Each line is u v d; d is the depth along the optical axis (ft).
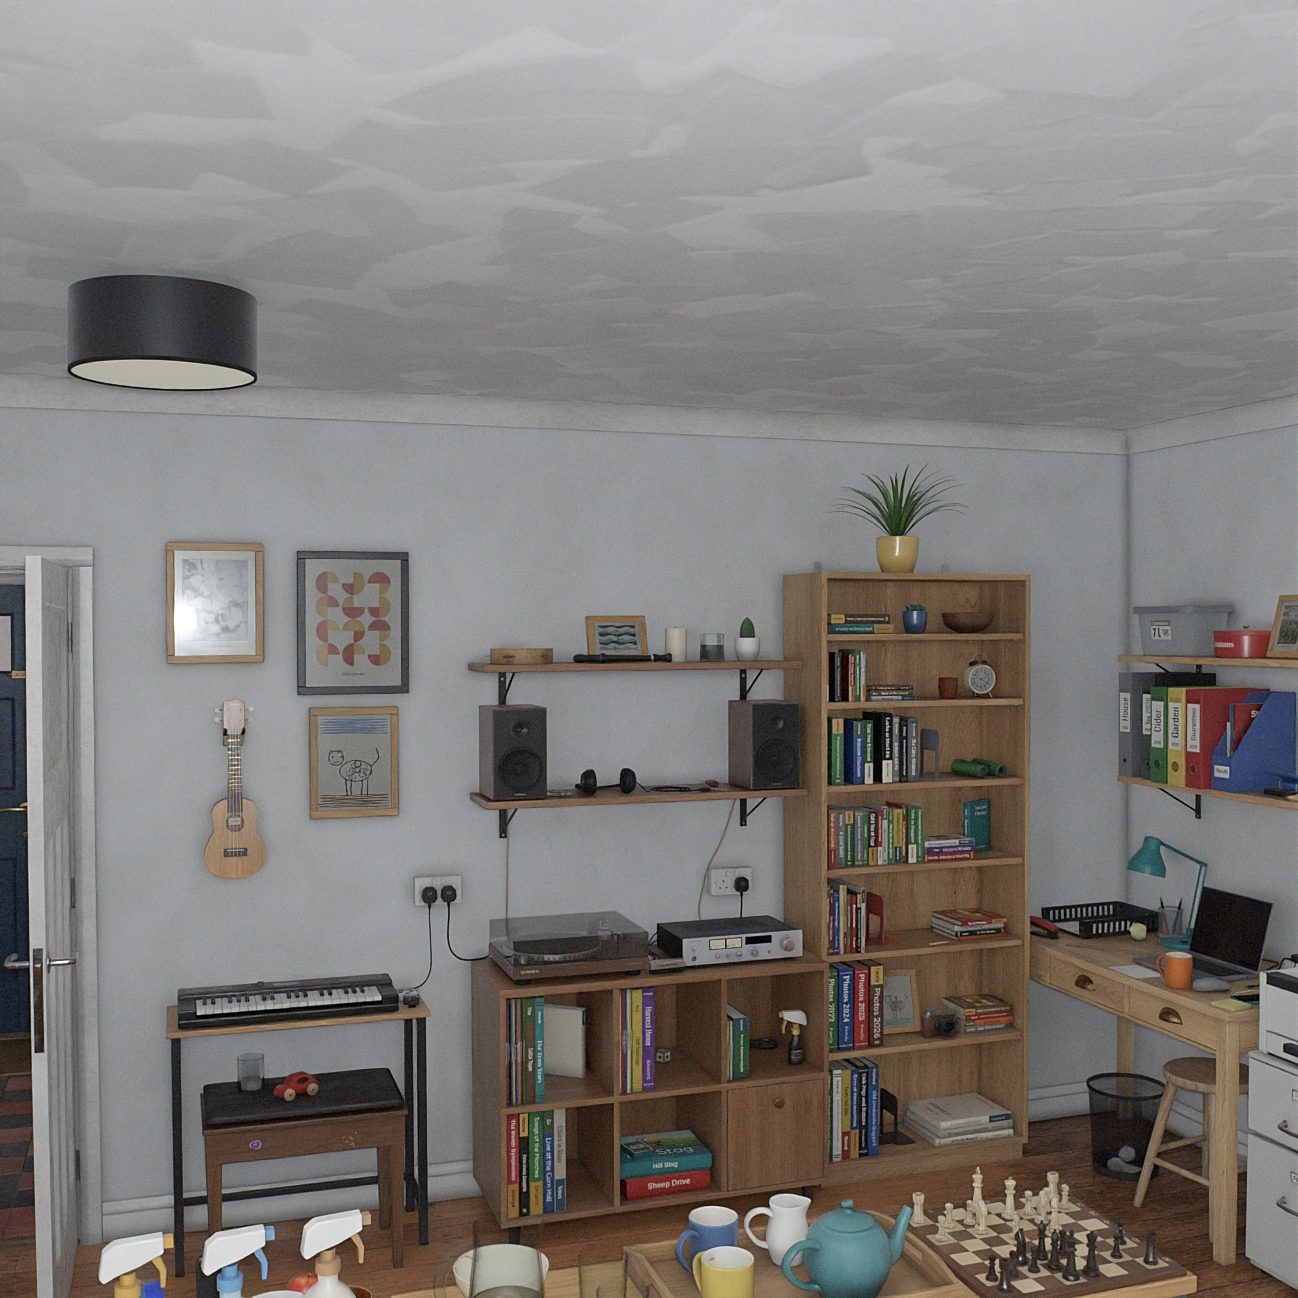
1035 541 16.805
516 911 14.835
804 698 15.175
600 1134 14.131
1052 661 16.900
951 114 6.456
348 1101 12.899
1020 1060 15.676
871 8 5.335
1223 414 15.403
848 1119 15.010
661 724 15.326
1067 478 16.940
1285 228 8.285
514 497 14.778
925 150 6.953
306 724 14.126
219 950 13.879
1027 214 8.039
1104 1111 15.686
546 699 14.913
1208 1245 13.395
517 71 5.947
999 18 5.418
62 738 13.035
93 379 9.706
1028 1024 15.626
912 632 15.501
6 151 6.876
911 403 14.936
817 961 14.444
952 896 16.351
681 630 14.922
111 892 13.552
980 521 16.562
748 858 15.670
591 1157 14.450
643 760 15.265
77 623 13.383
